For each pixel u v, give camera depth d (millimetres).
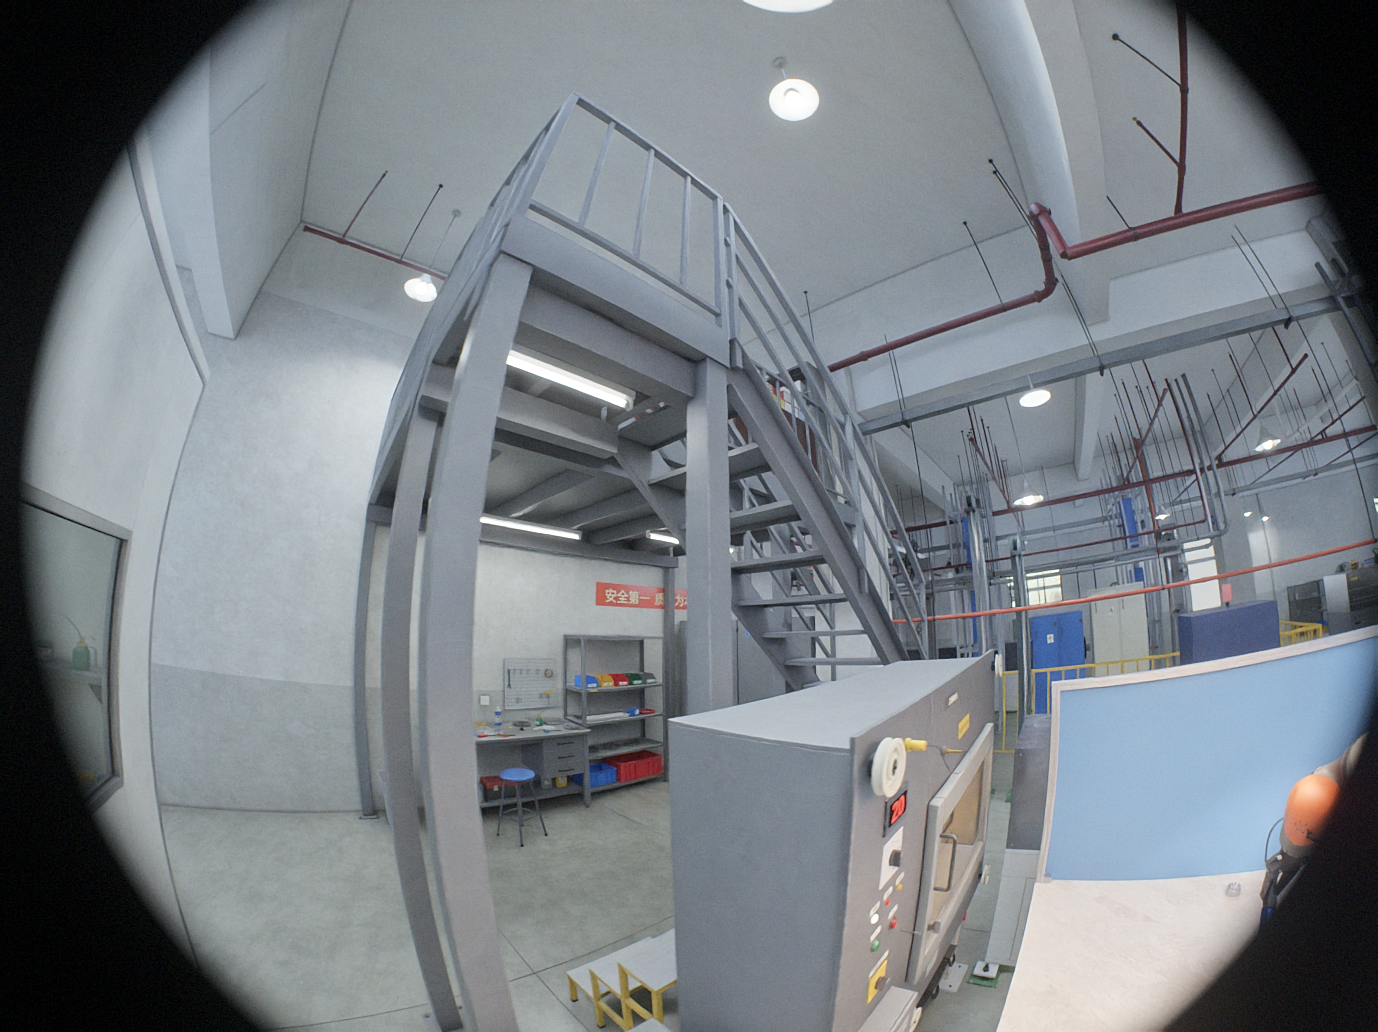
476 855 647
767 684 4521
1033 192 2640
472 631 784
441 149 2582
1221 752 685
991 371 3566
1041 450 6797
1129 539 5289
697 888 753
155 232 438
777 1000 545
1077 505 9037
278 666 2410
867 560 4057
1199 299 2091
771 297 4970
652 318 1324
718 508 1399
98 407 433
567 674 4512
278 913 1042
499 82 2117
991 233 3551
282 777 2152
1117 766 936
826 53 2041
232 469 2344
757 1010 561
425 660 703
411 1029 740
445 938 1413
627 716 4527
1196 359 3404
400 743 1181
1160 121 1198
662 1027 619
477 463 857
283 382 2741
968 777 1016
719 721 890
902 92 2265
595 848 2846
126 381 536
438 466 846
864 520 2220
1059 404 5116
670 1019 1114
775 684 2898
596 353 1229
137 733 616
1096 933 599
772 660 2676
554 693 4323
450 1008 860
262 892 1123
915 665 1686
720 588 1338
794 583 7325
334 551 2994
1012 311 3437
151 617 828
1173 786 770
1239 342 2822
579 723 4127
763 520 2180
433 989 862
